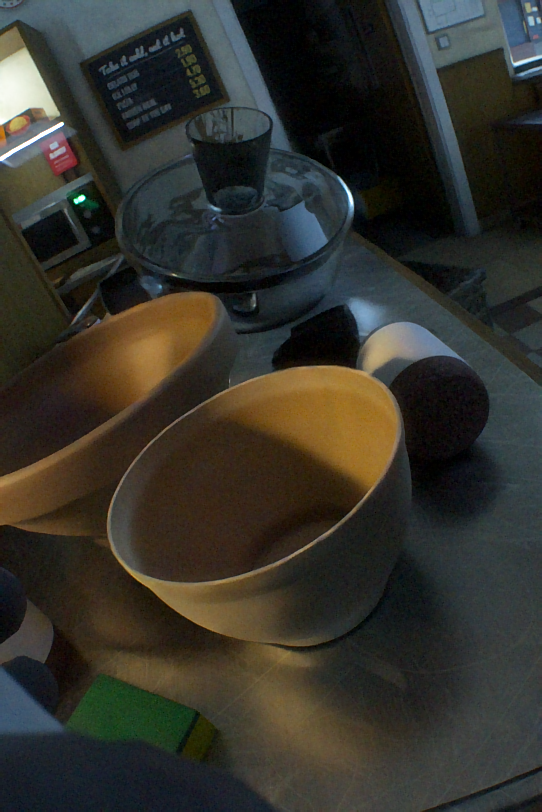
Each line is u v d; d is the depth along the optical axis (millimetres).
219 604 200
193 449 325
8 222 866
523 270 2696
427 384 312
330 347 546
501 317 2384
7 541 486
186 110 2812
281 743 226
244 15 5289
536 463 310
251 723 240
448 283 2104
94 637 332
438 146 3171
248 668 270
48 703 142
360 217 4973
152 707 243
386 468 207
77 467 300
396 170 4189
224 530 328
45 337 843
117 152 2882
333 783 200
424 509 318
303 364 553
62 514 332
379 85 3570
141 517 282
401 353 346
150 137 2847
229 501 336
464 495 314
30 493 300
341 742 216
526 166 3193
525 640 222
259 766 219
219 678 271
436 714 210
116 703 252
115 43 2592
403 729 210
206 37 2644
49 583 402
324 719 229
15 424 489
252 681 262
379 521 209
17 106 2657
